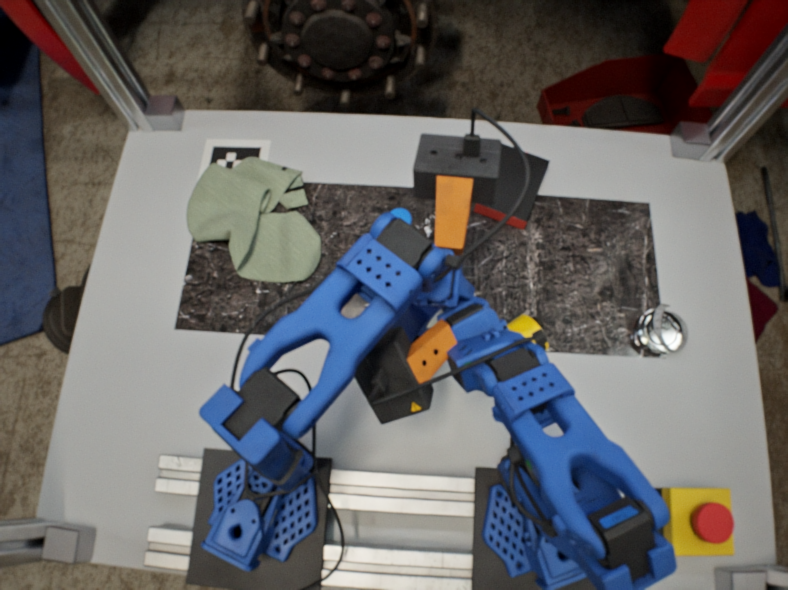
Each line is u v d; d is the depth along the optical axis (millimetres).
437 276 379
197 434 599
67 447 593
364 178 704
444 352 448
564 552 350
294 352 629
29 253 1471
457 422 603
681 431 597
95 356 628
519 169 682
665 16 1778
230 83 1679
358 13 932
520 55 1710
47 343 1403
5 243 1482
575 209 687
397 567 524
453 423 602
